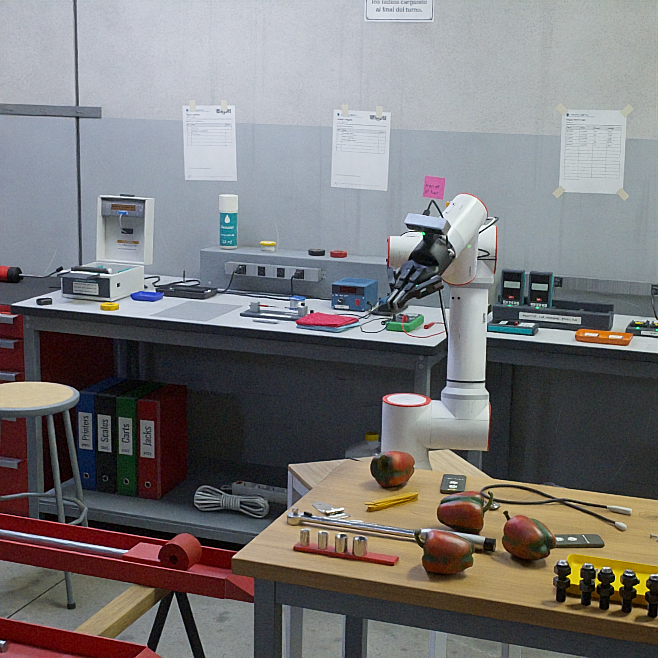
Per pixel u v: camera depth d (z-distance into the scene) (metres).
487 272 3.026
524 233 4.473
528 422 4.599
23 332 4.547
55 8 4.935
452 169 4.517
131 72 4.876
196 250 4.925
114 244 4.727
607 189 4.345
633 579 2.003
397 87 4.529
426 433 3.040
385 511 2.450
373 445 4.429
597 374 4.479
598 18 4.249
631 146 4.291
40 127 5.058
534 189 4.431
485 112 4.439
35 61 5.009
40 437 4.488
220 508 4.408
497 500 2.511
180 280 4.890
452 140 4.498
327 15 4.567
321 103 4.638
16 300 4.645
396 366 3.951
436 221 2.477
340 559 2.212
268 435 4.970
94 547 3.076
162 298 4.525
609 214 4.359
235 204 4.721
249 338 4.107
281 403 4.925
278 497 4.515
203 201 4.875
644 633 1.983
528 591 2.095
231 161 4.803
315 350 4.035
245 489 4.565
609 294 4.411
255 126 4.743
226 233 4.733
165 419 4.538
